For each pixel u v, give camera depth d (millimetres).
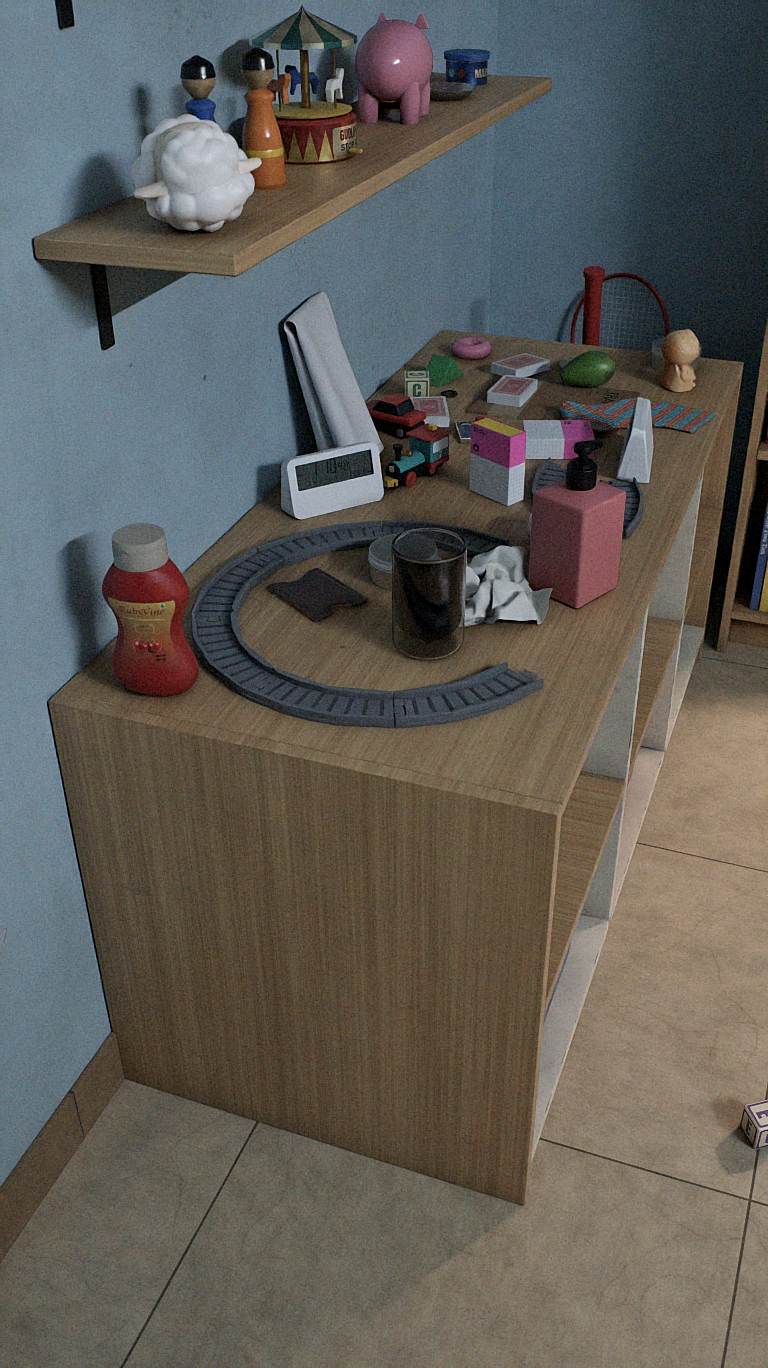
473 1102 1417
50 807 1370
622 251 2441
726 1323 1363
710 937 1853
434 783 1196
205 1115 1602
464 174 2287
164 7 1281
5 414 1167
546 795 1178
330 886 1314
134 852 1399
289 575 1542
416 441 1757
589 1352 1339
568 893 1458
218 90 1414
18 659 1261
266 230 1154
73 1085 1533
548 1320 1370
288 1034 1473
